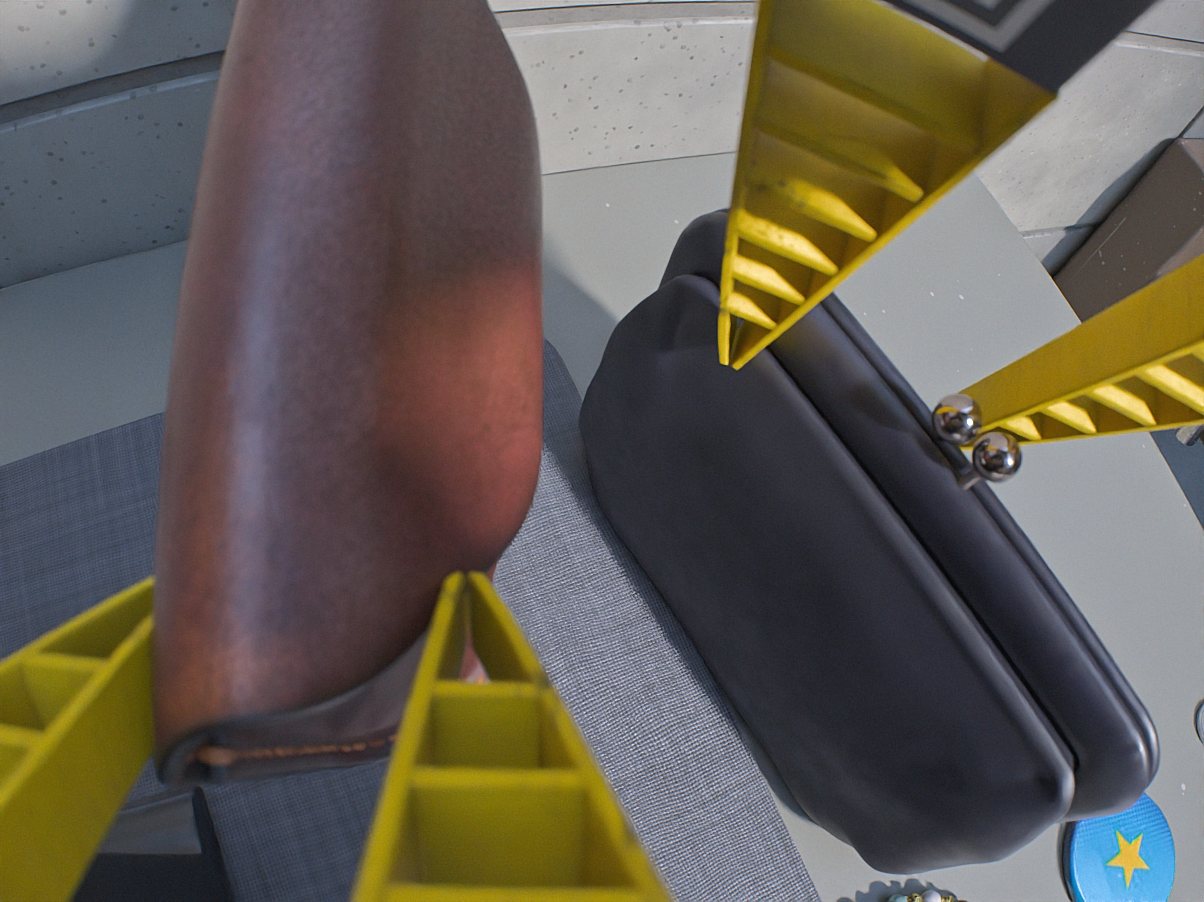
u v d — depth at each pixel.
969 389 0.184
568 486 0.280
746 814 0.237
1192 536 0.321
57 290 0.285
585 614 0.260
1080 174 0.522
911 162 0.109
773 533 0.199
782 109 0.106
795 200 0.120
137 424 0.264
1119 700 0.147
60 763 0.064
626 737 0.243
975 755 0.168
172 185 0.287
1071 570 0.301
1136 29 0.384
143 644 0.083
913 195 0.109
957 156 0.101
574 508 0.277
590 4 0.285
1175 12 0.377
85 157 0.257
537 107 0.325
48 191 0.261
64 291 0.286
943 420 0.156
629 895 0.054
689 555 0.233
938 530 0.168
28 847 0.057
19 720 0.075
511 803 0.066
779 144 0.121
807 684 0.206
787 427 0.188
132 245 0.305
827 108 0.108
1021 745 0.160
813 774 0.222
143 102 0.248
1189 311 0.117
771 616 0.209
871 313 0.346
